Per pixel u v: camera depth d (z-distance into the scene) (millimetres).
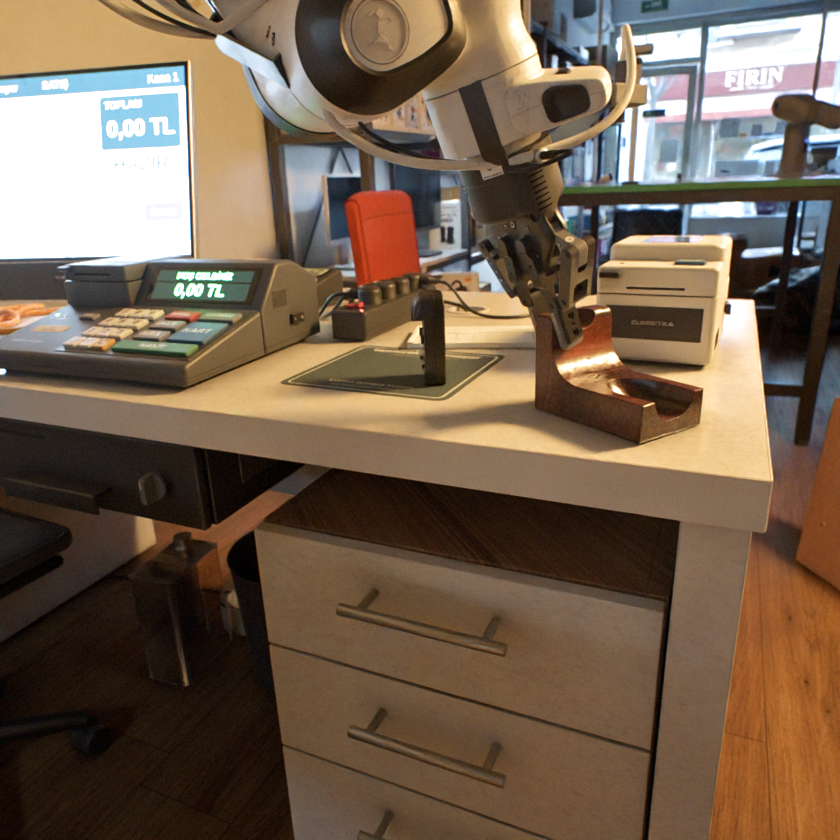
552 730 645
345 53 411
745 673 1336
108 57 1834
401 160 474
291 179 2643
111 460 750
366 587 684
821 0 7273
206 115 2190
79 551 1665
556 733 644
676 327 719
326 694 760
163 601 1300
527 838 702
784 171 2870
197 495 710
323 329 1006
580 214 5694
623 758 621
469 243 3295
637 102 553
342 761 785
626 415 534
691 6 7678
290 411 645
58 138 1269
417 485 807
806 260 4699
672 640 552
